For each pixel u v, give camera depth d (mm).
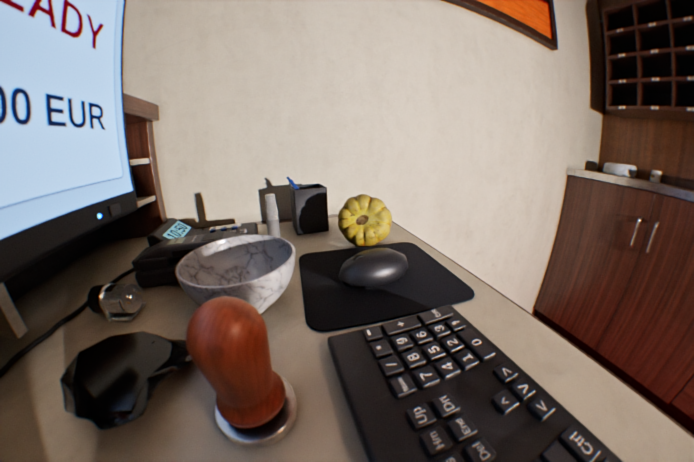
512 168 756
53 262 288
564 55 676
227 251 292
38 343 139
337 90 541
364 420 119
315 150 574
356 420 120
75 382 88
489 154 710
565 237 909
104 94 138
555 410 98
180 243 295
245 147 529
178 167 498
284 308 255
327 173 599
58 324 171
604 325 690
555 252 969
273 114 522
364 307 251
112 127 155
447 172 687
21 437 56
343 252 392
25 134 69
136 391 106
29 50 58
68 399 86
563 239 921
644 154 672
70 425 85
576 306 842
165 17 375
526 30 573
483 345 162
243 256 301
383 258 294
